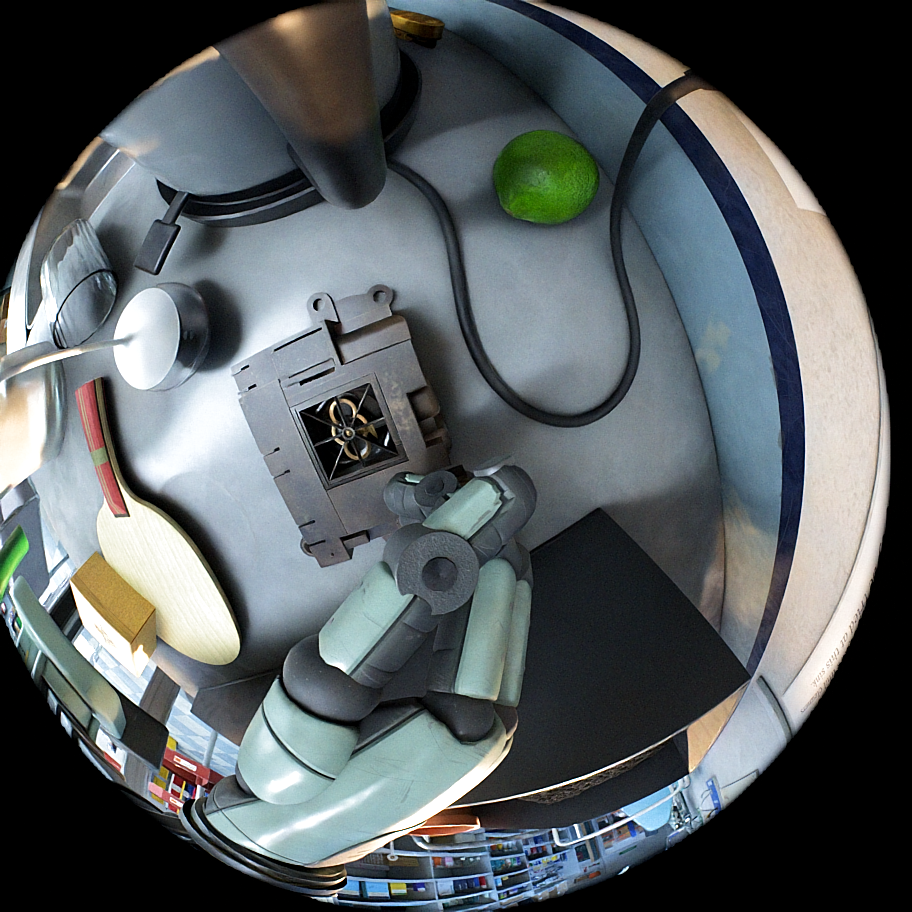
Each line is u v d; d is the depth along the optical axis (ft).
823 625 0.283
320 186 0.275
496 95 0.462
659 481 0.755
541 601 0.625
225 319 0.582
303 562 0.745
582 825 11.195
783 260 0.248
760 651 0.673
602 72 0.253
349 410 0.532
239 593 0.764
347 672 0.200
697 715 0.251
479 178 0.538
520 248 0.587
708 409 0.719
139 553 0.669
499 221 0.568
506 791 0.312
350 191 0.277
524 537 0.764
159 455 0.647
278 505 0.701
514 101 0.468
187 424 0.634
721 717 0.308
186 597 0.706
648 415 0.702
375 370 0.472
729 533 0.820
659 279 0.611
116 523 0.644
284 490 0.512
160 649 0.835
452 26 0.327
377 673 0.205
